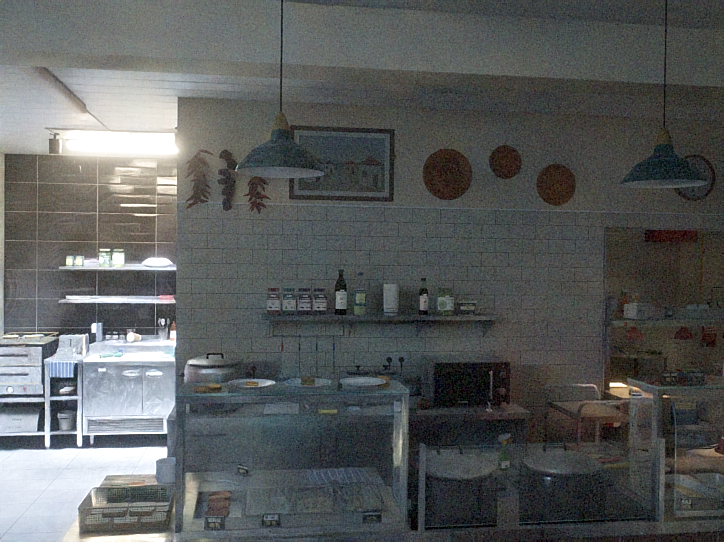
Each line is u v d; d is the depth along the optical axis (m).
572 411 4.789
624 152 5.216
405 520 2.530
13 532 4.759
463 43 3.095
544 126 5.124
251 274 4.836
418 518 2.455
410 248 4.994
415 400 4.795
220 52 2.945
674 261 8.506
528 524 2.752
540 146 5.122
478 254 5.066
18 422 6.837
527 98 4.677
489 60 3.113
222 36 2.945
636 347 8.046
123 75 4.214
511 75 3.129
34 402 7.476
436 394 4.541
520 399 5.128
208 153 4.750
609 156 5.199
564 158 5.149
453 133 5.027
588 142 5.174
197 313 4.788
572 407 4.923
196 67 3.051
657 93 3.416
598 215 5.193
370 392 2.503
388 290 4.745
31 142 6.686
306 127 4.851
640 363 8.462
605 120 5.191
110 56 2.901
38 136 6.353
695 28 3.252
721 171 5.331
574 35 3.168
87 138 6.428
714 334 8.537
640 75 3.216
